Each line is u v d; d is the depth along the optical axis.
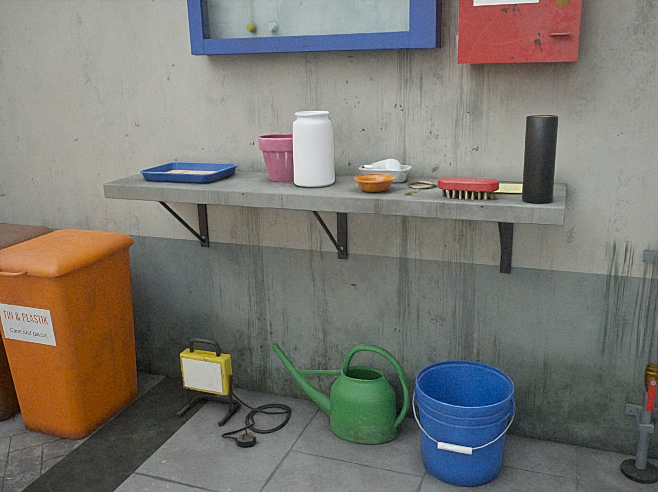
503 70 1.712
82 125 2.244
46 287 1.856
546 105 1.698
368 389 1.931
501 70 1.713
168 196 1.837
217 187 1.804
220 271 2.207
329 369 2.160
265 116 1.990
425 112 1.814
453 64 1.752
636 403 1.829
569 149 1.707
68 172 2.323
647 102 1.613
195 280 2.255
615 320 1.786
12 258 1.893
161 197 1.846
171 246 2.251
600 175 1.698
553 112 1.696
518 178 1.774
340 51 1.852
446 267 1.917
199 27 1.891
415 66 1.789
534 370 1.908
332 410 2.005
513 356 1.920
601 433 1.889
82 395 1.998
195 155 2.117
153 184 1.874
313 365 2.178
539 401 1.929
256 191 1.736
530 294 1.850
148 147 2.173
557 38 1.505
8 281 1.904
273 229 2.089
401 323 2.020
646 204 1.678
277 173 1.851
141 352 2.435
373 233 1.970
